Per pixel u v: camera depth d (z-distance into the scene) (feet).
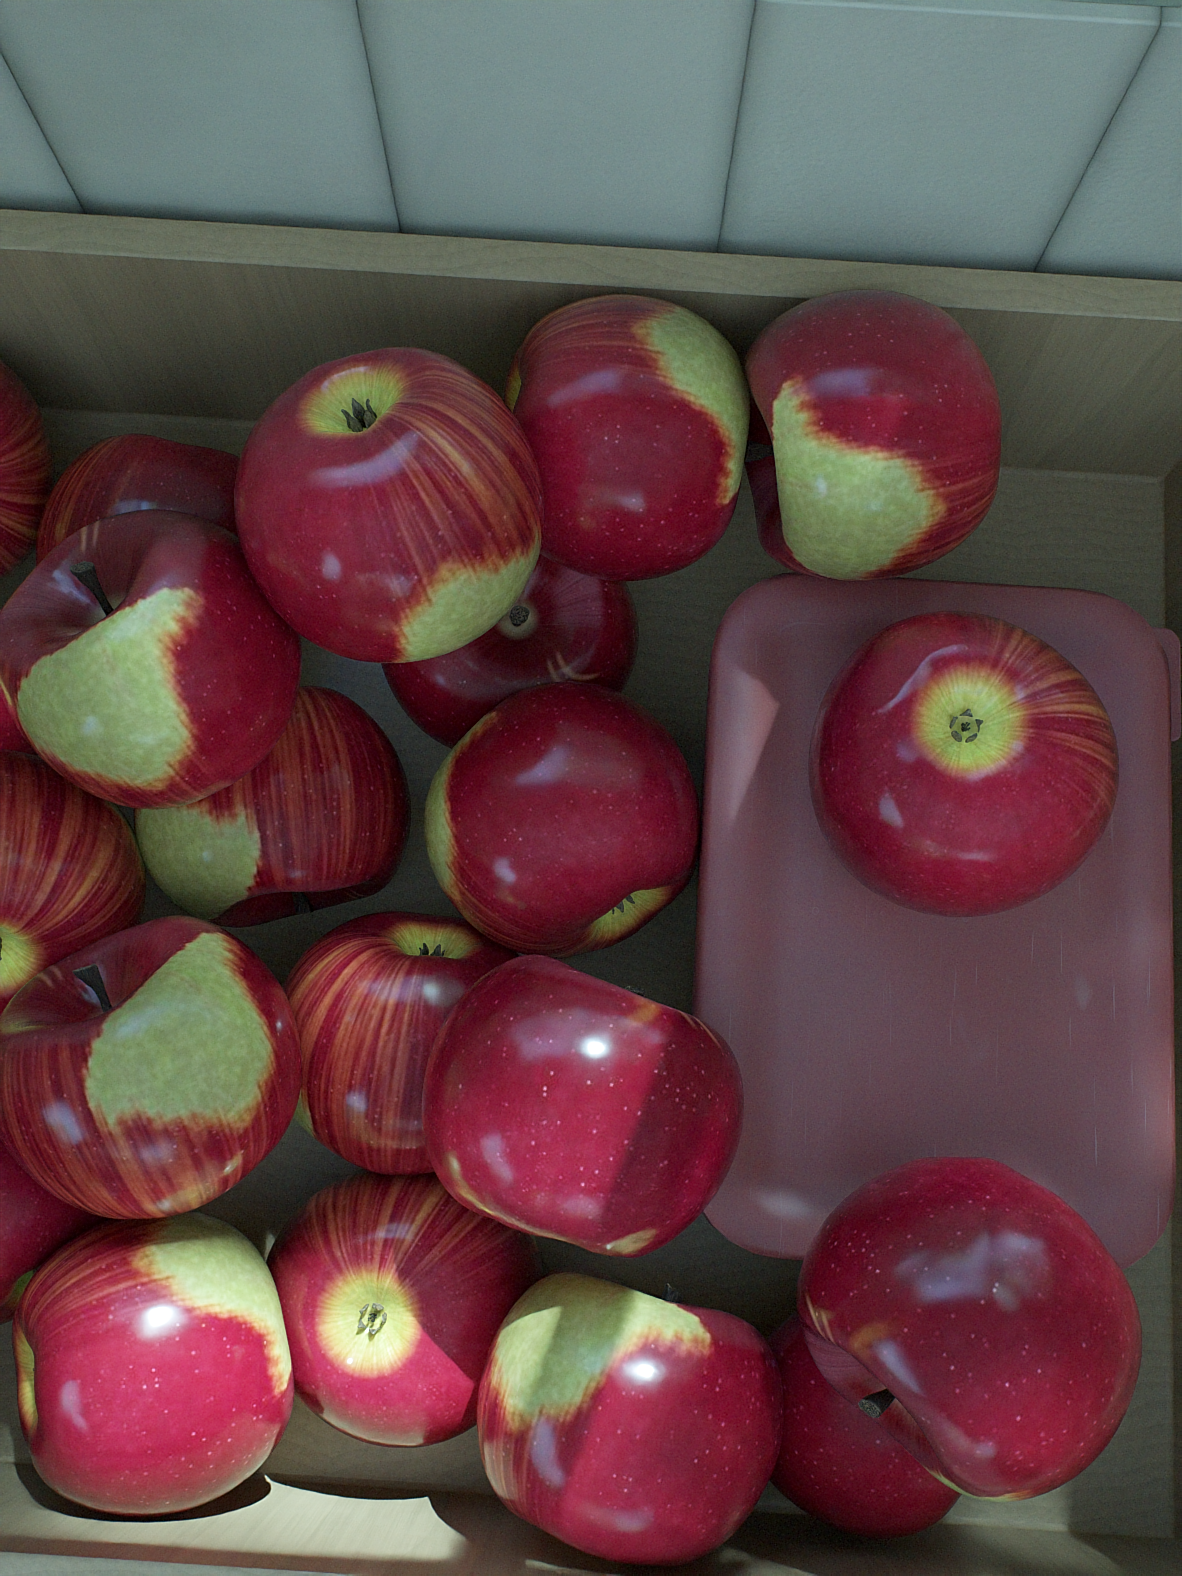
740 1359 1.352
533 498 1.372
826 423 1.393
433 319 1.611
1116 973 1.503
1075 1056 1.495
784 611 1.566
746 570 1.835
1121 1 1.315
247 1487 1.593
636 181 1.473
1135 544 1.846
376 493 1.286
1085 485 1.860
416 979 1.486
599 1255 1.682
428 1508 1.551
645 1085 1.278
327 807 1.538
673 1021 1.313
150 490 1.573
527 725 1.489
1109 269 1.566
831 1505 1.451
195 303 1.609
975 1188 1.273
